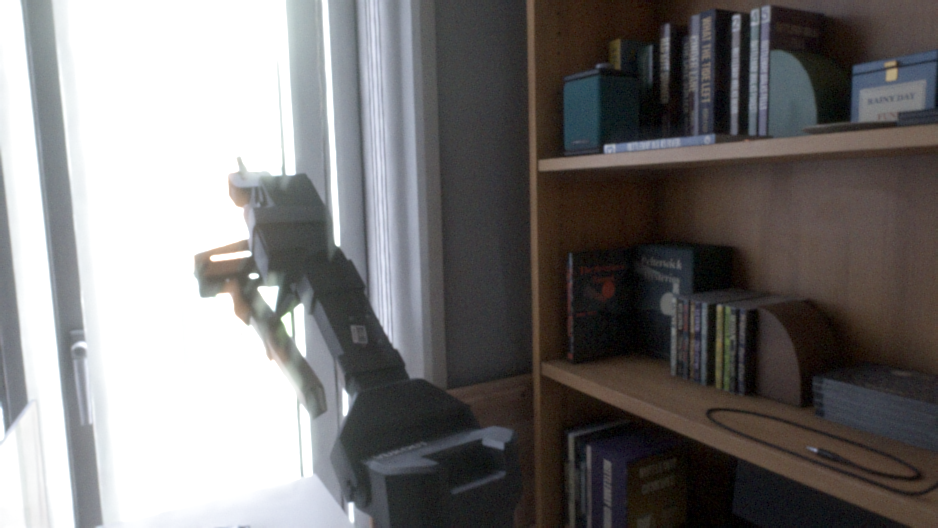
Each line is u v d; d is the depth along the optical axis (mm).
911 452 705
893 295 855
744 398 893
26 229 944
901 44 823
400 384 459
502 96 1174
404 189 1143
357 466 401
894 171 842
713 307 944
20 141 939
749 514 1029
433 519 373
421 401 454
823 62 838
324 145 1280
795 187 964
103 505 995
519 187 1209
